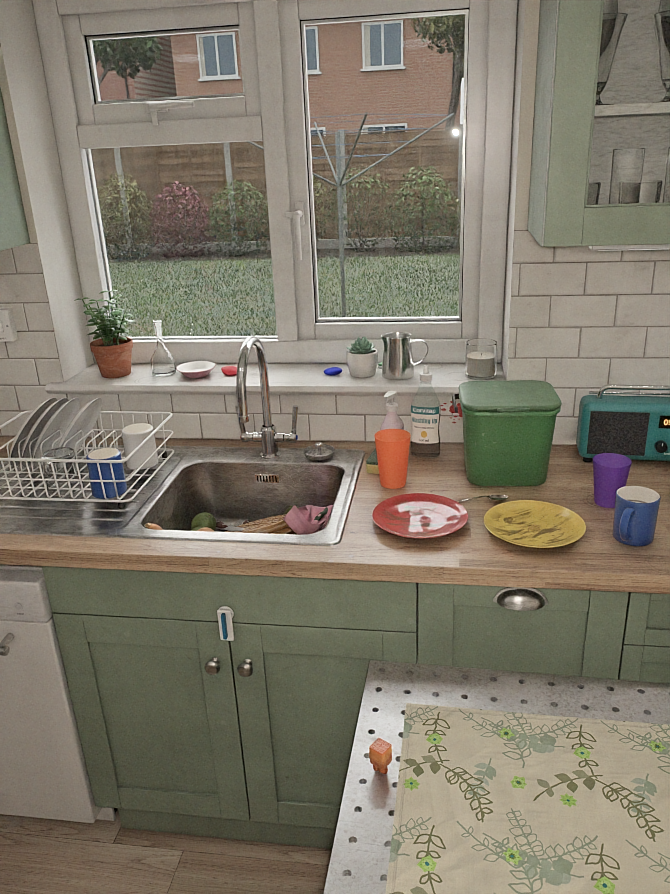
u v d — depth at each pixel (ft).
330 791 5.631
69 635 5.382
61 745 5.765
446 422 6.324
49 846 6.288
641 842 3.322
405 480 5.641
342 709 5.306
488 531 4.941
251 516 6.338
